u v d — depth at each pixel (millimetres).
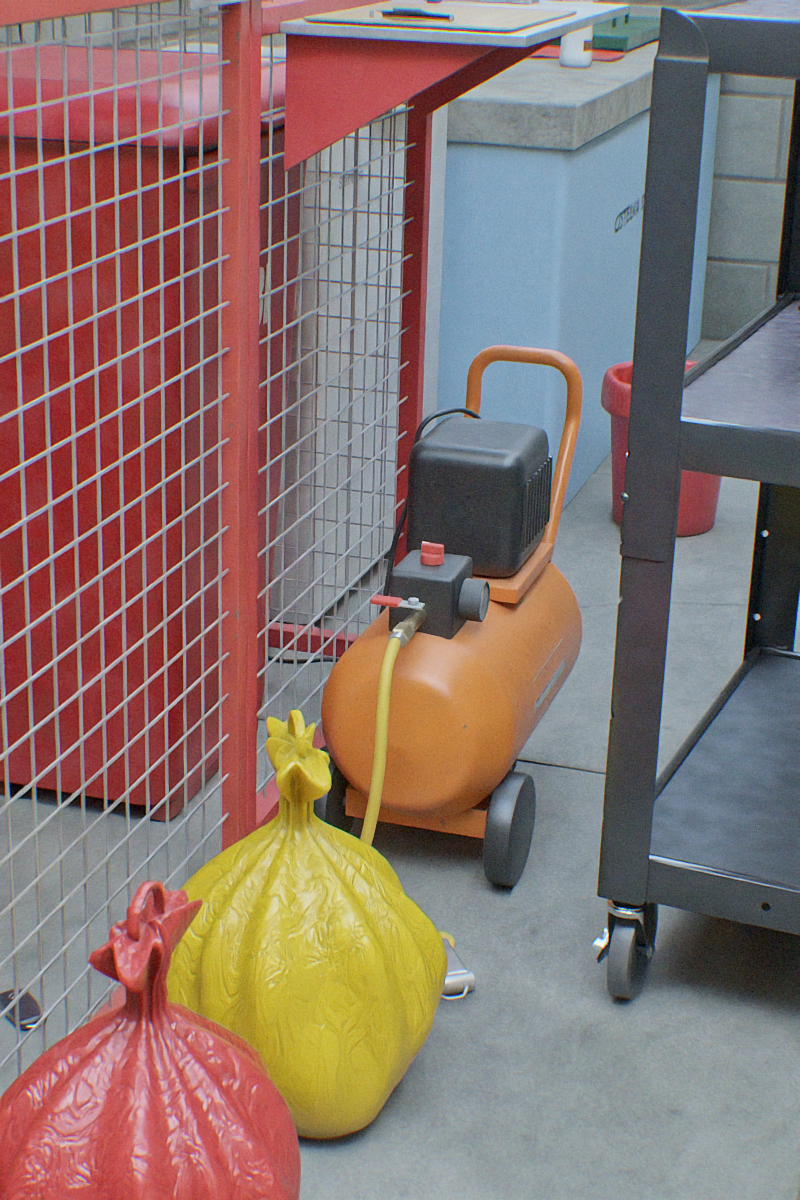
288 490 2430
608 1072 2125
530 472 2527
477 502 2509
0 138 2305
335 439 3176
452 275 3685
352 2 2376
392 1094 2077
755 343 2325
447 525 2531
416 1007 1979
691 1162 1981
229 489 2237
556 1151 1993
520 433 2568
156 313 2344
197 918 1972
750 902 2114
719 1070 2133
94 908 2420
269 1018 1907
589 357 3958
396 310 3395
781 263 2522
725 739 2454
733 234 5215
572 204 3638
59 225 2336
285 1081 1930
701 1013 2238
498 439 2540
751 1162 1983
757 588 2698
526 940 2379
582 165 3675
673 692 3091
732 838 2210
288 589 3183
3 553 2528
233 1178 1624
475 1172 1957
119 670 2540
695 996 2271
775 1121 2049
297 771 1946
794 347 2313
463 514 2520
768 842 2203
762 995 2277
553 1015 2227
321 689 2664
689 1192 1936
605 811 2146
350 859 2005
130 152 2275
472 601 2401
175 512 2456
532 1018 2220
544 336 3669
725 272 5252
